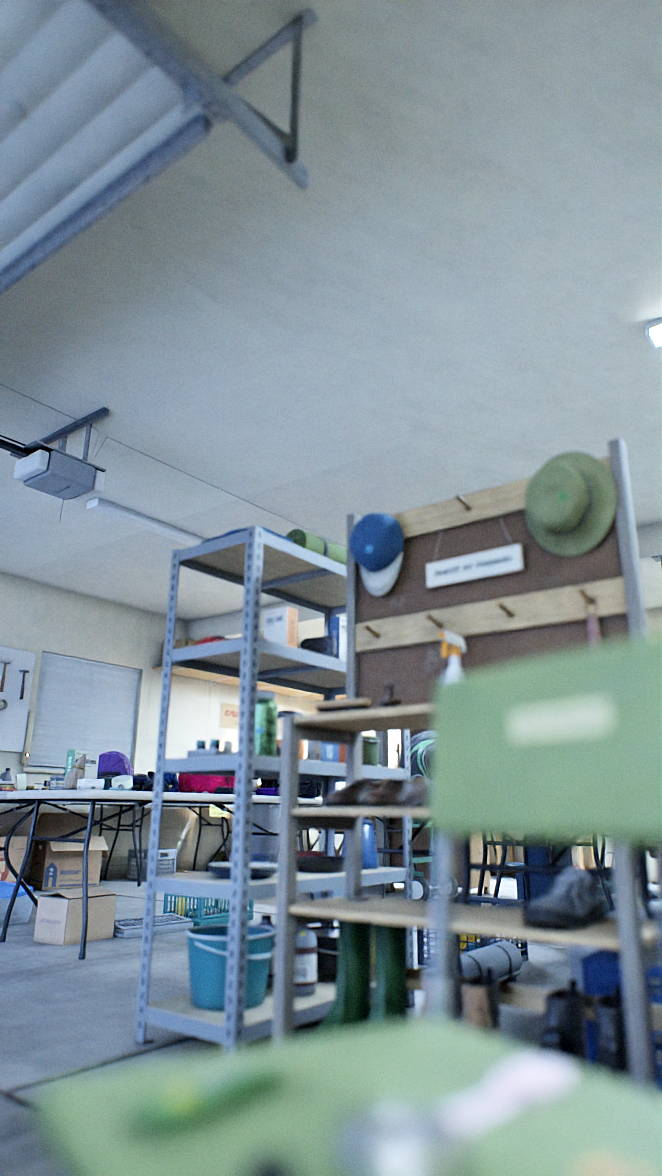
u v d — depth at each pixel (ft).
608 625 6.140
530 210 8.828
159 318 10.843
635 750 1.968
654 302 10.394
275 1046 2.094
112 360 11.867
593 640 6.107
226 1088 1.636
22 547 20.396
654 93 7.359
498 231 9.155
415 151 8.052
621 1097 1.731
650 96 7.391
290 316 10.776
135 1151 1.435
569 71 7.152
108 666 25.218
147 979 7.108
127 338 11.309
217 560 8.701
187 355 11.722
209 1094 1.597
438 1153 1.239
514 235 9.216
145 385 12.561
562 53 6.981
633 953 4.503
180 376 12.292
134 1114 1.547
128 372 12.191
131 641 26.017
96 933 12.536
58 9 5.188
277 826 23.861
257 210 8.870
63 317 10.834
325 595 10.065
